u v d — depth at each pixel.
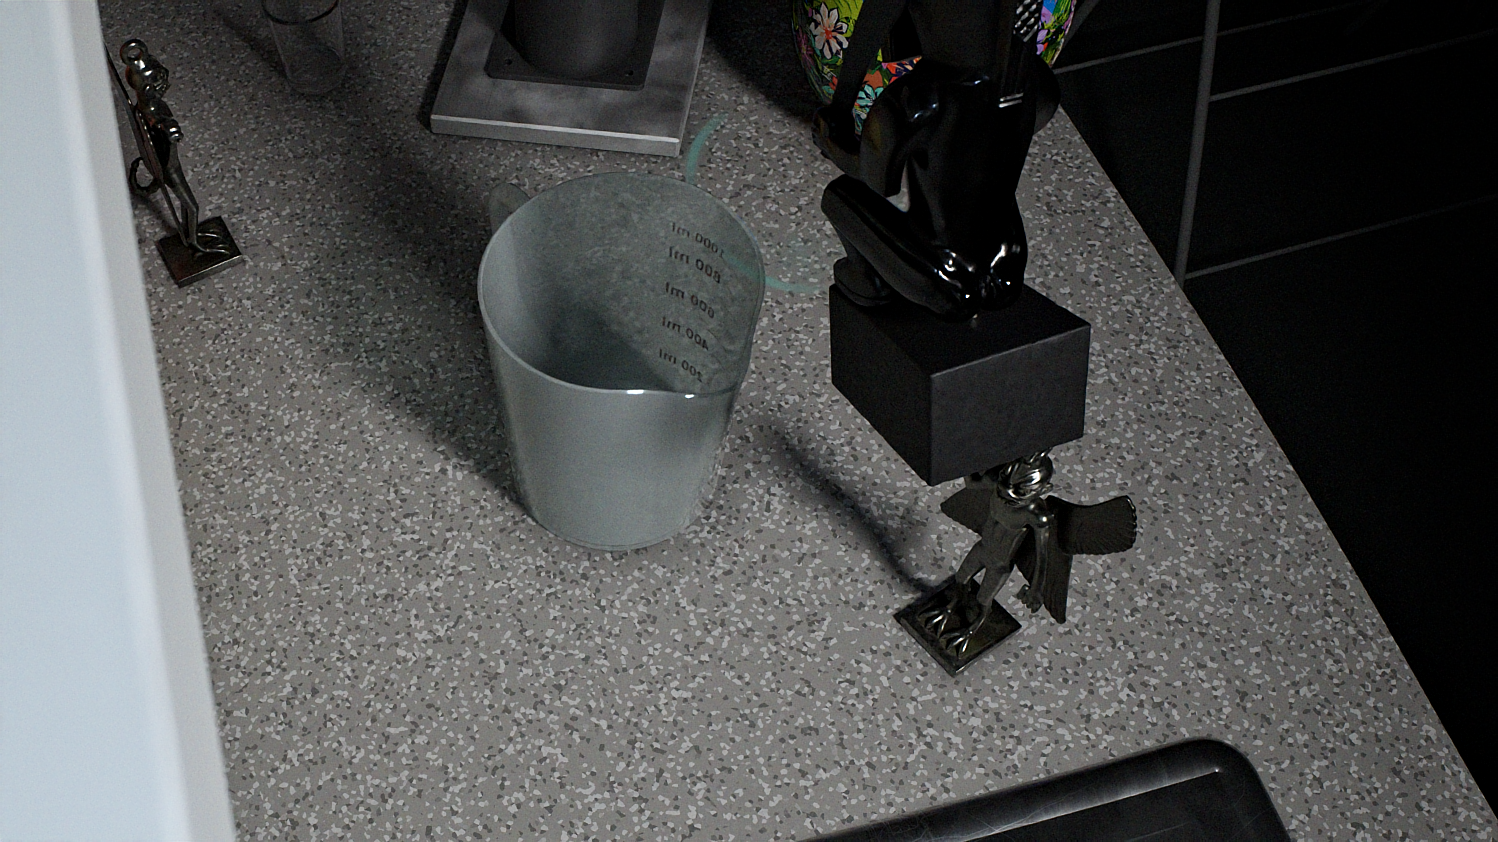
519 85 0.831
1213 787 0.594
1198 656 0.626
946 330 0.442
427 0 0.899
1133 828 0.590
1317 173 1.880
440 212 0.810
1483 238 1.797
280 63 0.887
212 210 0.832
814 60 0.739
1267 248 1.828
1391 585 1.578
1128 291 0.727
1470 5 1.915
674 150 0.801
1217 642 0.628
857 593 0.661
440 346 0.762
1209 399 0.690
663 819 0.619
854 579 0.665
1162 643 0.631
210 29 0.911
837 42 0.714
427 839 0.627
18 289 0.128
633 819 0.621
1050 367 0.433
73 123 0.139
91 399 0.121
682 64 0.823
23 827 0.102
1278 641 0.624
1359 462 1.659
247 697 0.672
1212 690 0.617
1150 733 0.612
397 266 0.794
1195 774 0.598
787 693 0.641
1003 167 0.404
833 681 0.641
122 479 0.117
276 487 0.730
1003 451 0.445
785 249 0.767
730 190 0.792
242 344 0.780
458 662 0.668
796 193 0.785
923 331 0.445
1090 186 0.763
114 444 0.119
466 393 0.745
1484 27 1.952
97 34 0.171
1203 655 0.626
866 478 0.691
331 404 0.752
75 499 0.116
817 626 0.656
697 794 0.623
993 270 0.425
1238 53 2.004
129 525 0.115
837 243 0.764
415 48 0.879
